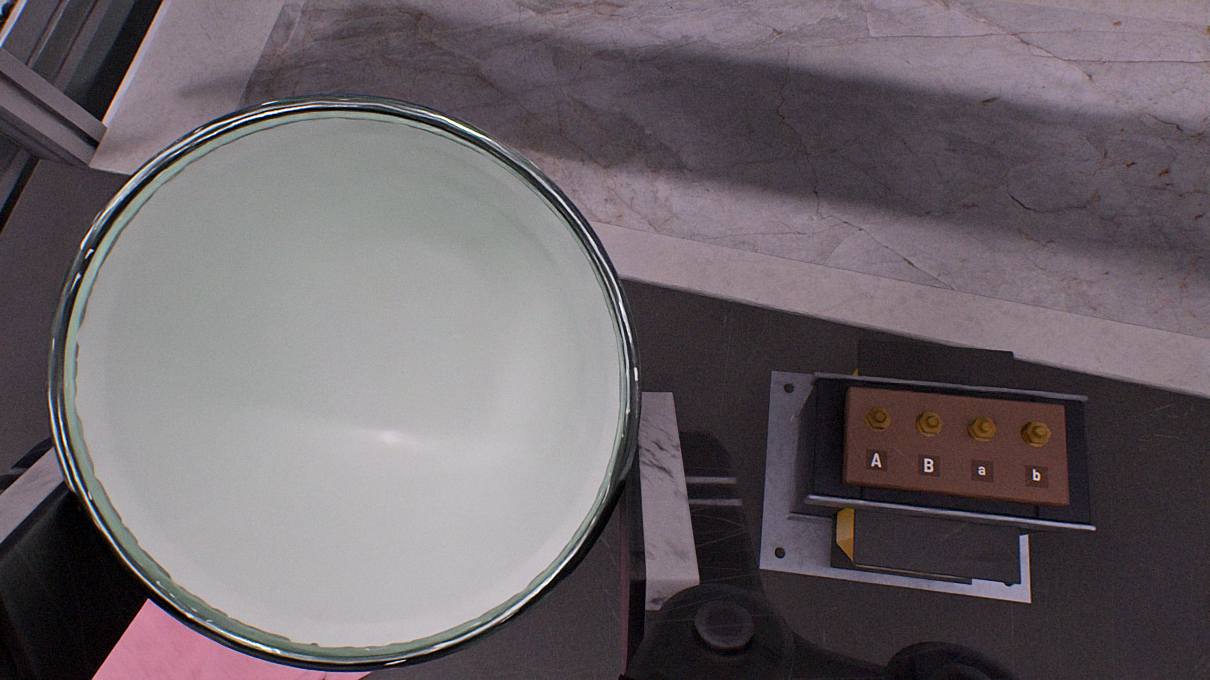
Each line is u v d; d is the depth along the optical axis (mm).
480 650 504
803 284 553
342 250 121
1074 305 524
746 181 583
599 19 645
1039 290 530
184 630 523
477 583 95
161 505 92
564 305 110
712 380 540
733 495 92
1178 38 575
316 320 124
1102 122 562
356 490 119
